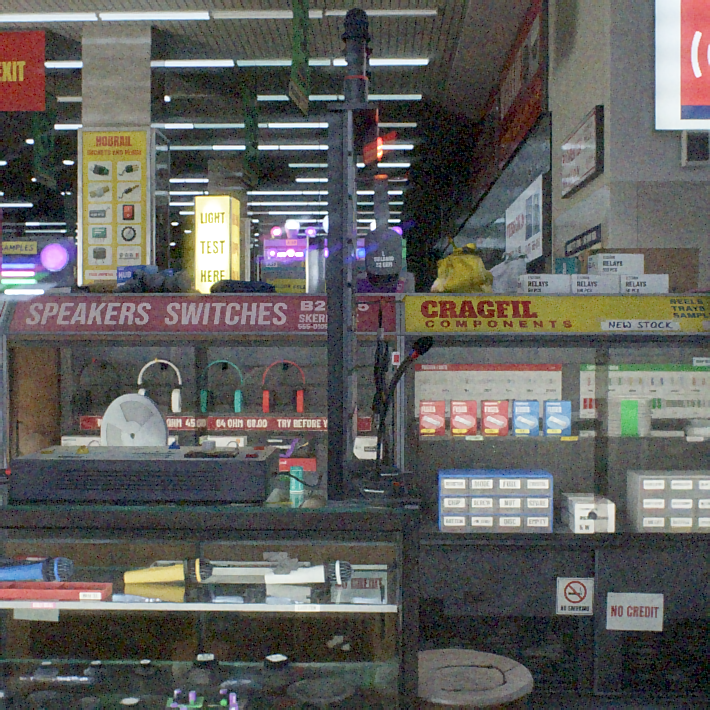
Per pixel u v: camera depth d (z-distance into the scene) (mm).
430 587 3263
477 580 3259
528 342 3223
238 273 4135
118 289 3509
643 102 7213
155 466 1779
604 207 7400
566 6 8890
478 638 3261
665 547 3220
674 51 7143
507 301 3318
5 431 3269
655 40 7146
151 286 3495
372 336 3236
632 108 7215
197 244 4019
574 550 3250
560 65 9190
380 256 1798
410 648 1741
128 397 2121
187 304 3336
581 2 8230
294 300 3339
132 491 1780
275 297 3349
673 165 7213
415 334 3231
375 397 1965
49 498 1785
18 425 3248
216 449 1950
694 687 3230
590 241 7787
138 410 2110
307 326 3263
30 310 3332
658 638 3230
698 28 7136
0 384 3267
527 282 3417
